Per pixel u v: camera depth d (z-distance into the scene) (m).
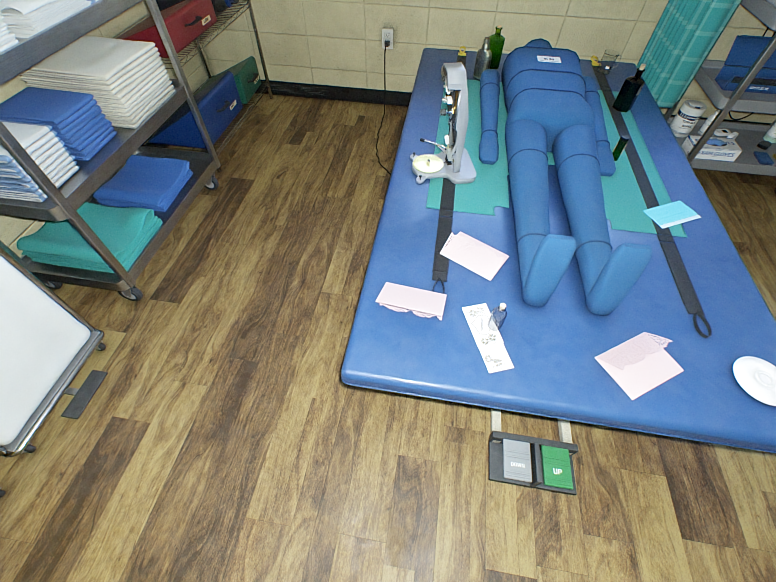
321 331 1.639
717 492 1.270
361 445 1.353
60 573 1.126
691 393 0.961
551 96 1.517
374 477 1.290
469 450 1.346
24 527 1.195
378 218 2.077
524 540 1.185
